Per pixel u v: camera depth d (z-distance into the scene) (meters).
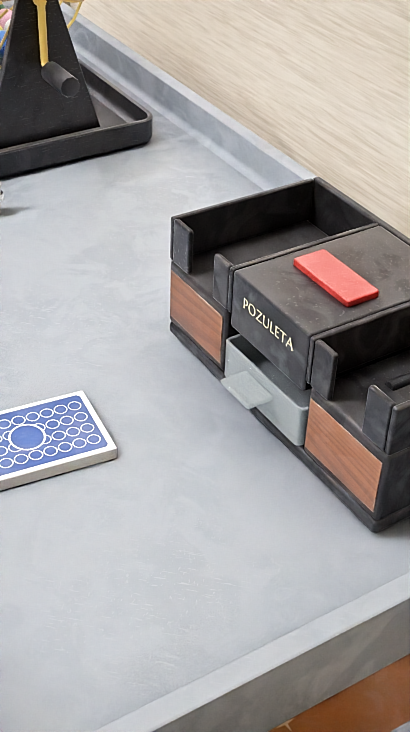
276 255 0.613
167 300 0.729
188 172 0.879
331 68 0.848
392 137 0.811
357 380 0.572
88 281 0.745
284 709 0.487
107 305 0.722
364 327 0.565
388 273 0.601
